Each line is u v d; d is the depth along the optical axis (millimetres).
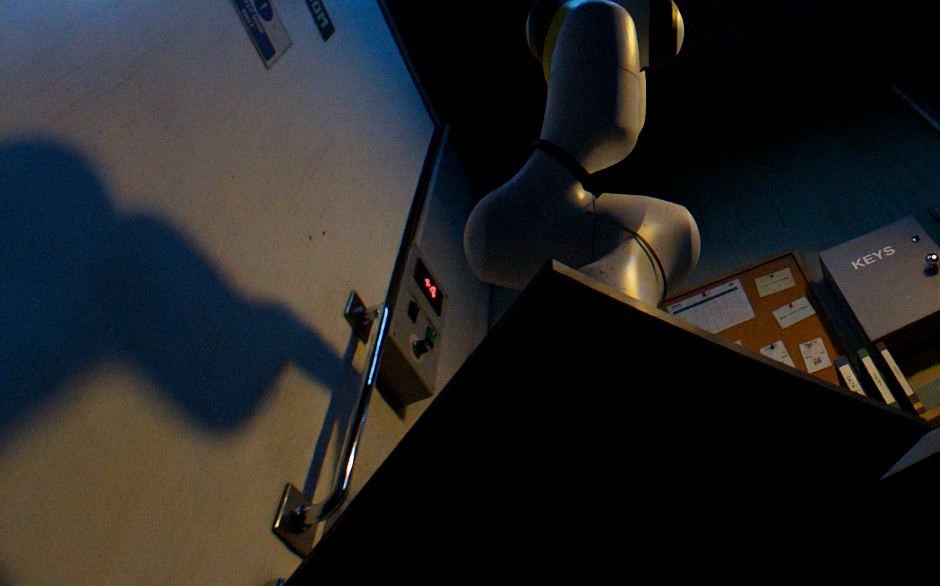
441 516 359
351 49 1301
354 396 889
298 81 1041
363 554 347
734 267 1888
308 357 817
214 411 620
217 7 863
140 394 538
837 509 497
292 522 660
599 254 670
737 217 2090
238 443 635
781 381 419
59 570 408
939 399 1396
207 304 667
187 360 610
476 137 3227
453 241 1770
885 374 1409
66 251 511
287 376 759
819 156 2316
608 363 364
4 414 412
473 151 3215
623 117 758
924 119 2408
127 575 457
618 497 380
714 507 431
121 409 512
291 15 1080
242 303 726
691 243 726
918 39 3874
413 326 1200
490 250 630
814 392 434
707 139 3405
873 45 3913
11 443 409
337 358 883
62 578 407
